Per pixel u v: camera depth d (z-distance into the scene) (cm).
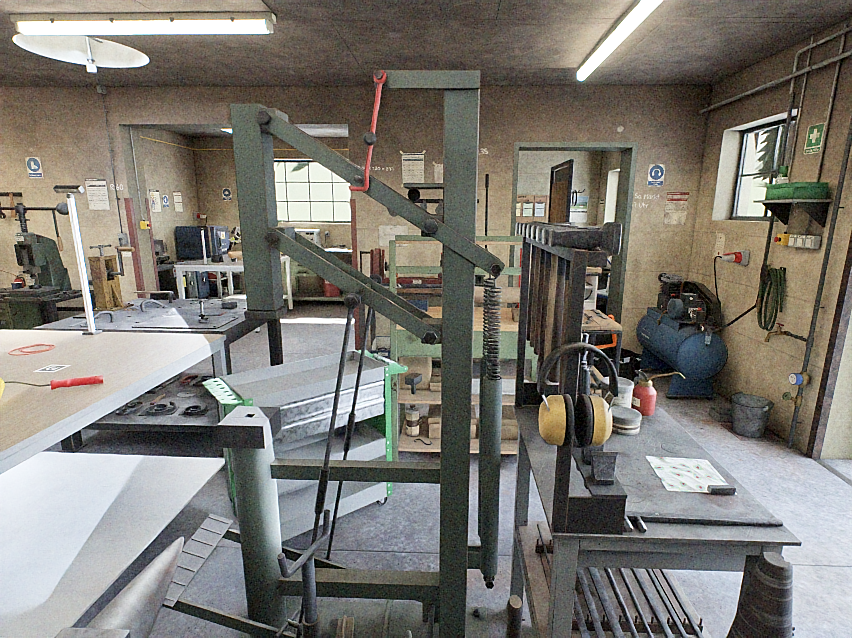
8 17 287.1
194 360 212.3
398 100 440.7
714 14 275.9
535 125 441.1
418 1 261.3
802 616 184.8
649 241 461.1
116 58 385.7
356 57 358.3
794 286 321.1
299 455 239.6
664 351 402.6
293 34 311.9
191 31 281.8
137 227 484.3
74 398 157.2
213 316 319.0
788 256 327.3
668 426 153.3
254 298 134.7
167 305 354.1
